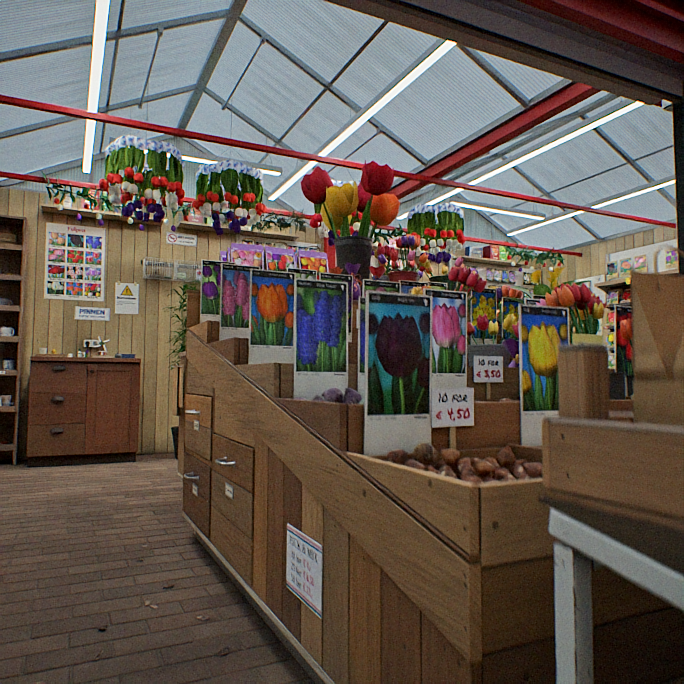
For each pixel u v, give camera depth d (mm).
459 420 1276
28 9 3004
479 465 1102
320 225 4994
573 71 2500
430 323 1249
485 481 1095
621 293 6623
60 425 4683
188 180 5849
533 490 830
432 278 3458
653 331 652
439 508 841
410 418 1218
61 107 3378
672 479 529
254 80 4541
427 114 4054
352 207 3264
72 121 4557
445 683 815
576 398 650
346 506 1108
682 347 583
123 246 5492
